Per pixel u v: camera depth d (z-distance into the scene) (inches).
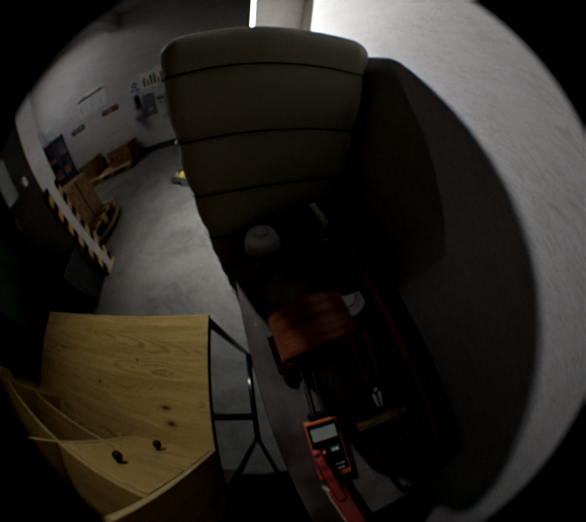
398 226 18.05
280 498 20.80
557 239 3.30
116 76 48.76
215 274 55.78
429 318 15.77
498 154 5.95
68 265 30.65
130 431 9.73
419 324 17.27
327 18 11.28
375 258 22.91
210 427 12.53
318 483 8.66
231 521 13.68
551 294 3.92
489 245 8.73
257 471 25.58
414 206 15.19
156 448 8.25
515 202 5.95
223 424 32.08
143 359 15.19
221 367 40.41
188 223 68.39
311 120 15.49
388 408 12.37
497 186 6.95
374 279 21.04
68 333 13.56
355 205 24.96
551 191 3.03
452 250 12.19
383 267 22.15
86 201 49.52
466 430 9.00
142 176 95.47
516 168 5.05
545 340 3.93
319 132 16.88
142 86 71.69
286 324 9.17
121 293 47.84
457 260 11.85
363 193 22.43
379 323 17.90
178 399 13.60
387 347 16.41
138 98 78.50
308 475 9.20
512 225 6.59
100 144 88.09
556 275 3.55
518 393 4.99
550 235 3.80
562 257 3.03
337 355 15.92
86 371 11.81
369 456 10.13
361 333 16.86
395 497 6.61
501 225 7.45
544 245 4.36
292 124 15.41
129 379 13.40
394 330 16.61
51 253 29.11
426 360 15.44
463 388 10.92
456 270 12.09
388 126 14.50
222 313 48.79
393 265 20.22
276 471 26.02
